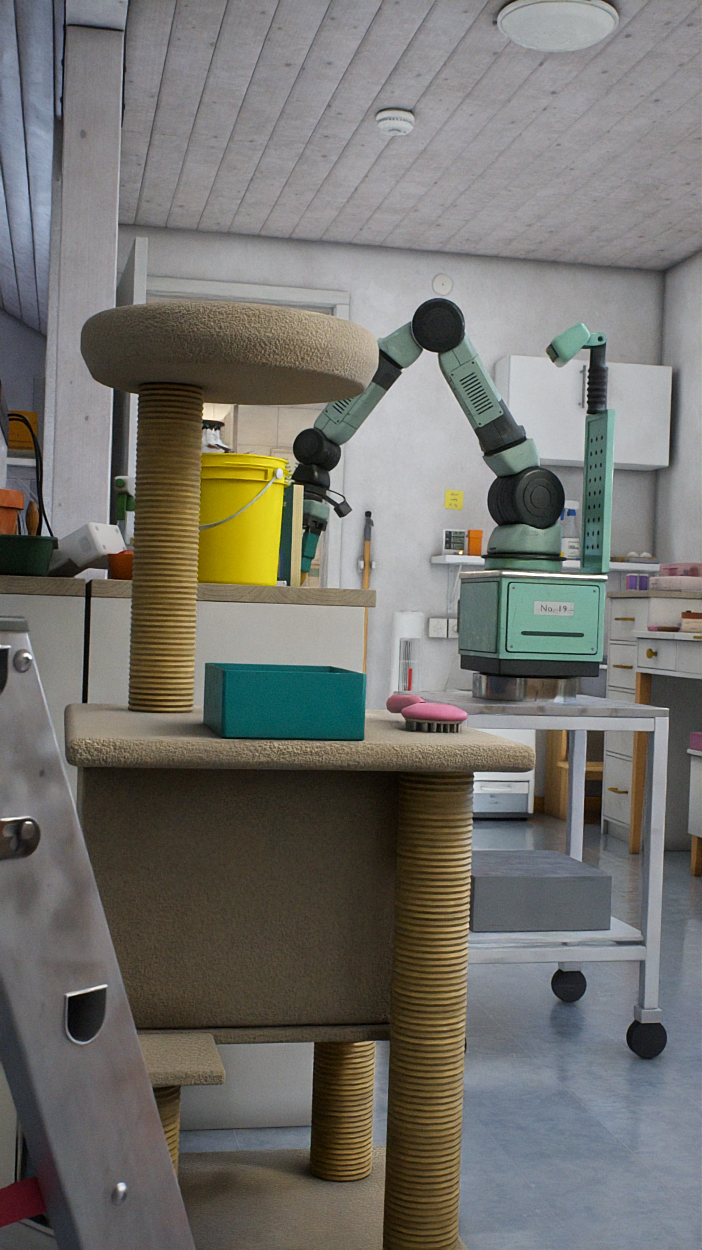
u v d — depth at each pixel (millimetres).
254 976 1661
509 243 5820
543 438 5866
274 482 2315
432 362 5994
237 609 2228
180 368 1735
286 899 1666
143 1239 1017
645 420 5950
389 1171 1616
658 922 2675
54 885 944
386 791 1686
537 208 5312
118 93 3564
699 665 4586
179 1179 1935
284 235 5817
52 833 942
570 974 3053
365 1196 1900
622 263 6078
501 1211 1968
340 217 5524
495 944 3585
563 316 6101
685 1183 2090
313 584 9100
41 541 2188
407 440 5981
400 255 5957
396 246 5927
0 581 2157
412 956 1593
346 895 1680
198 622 2217
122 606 2194
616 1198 2026
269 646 2239
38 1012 938
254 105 4333
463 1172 2102
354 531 5946
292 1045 2261
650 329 6179
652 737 2672
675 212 5299
